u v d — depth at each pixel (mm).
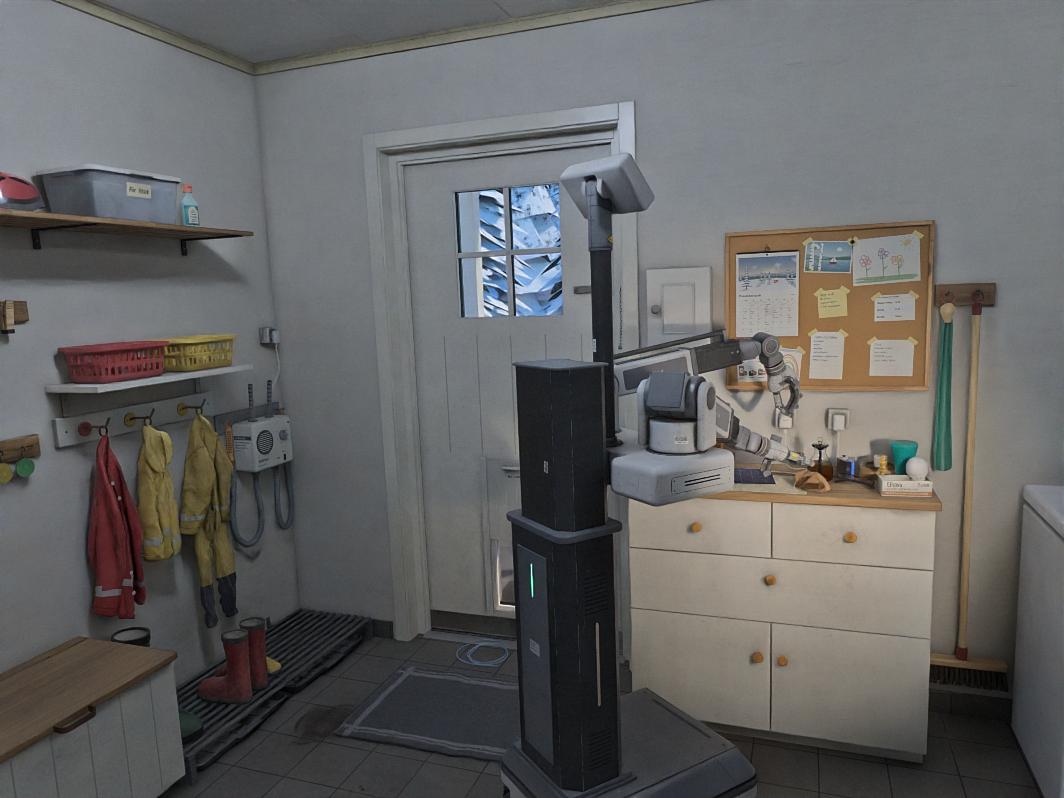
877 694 2304
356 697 2883
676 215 2691
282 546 3403
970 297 2405
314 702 2859
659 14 2612
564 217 2944
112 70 2545
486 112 2873
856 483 2391
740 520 2368
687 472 1701
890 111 2419
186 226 2504
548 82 2776
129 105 2610
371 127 3044
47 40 2326
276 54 3066
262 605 3282
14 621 2250
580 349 3000
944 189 2400
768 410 2682
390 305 3148
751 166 2583
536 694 1920
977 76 2326
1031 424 2414
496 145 2956
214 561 2896
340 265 3186
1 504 2210
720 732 2563
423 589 3378
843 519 2263
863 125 2451
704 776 1964
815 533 2297
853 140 2467
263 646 2759
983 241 2385
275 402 3330
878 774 2313
